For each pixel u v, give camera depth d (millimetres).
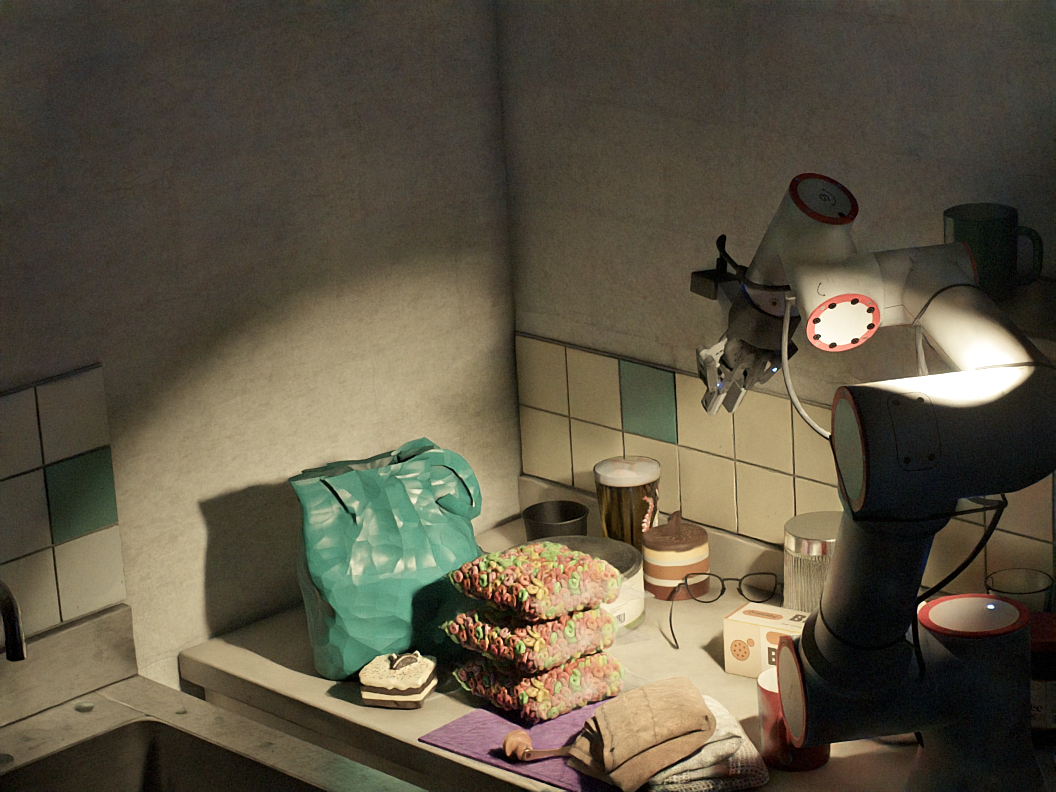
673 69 3774
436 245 3983
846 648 3019
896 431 2751
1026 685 3144
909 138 3526
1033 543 3534
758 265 3264
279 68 3743
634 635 3555
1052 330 3227
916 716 3114
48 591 3624
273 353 3818
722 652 3682
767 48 3652
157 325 3680
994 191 3455
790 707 3148
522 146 4011
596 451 4045
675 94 3783
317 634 3656
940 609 3171
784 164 3679
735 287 3374
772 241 3239
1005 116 3416
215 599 3822
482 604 3709
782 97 3654
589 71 3884
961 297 3047
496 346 4094
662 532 3860
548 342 4062
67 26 3509
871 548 2880
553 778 3357
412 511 3644
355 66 3830
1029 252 3440
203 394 3749
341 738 3583
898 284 3148
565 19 3892
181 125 3651
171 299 3688
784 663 3153
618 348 3975
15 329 3533
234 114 3706
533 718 3479
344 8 3800
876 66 3535
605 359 3986
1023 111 3396
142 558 3727
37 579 3609
